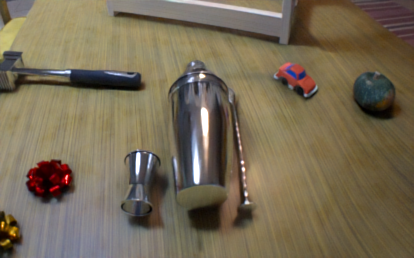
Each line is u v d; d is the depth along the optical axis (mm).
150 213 352
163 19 768
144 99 544
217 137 351
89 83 603
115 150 460
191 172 324
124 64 637
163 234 337
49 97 585
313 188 338
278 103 479
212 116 372
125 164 412
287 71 498
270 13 603
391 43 543
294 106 466
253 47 618
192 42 666
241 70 565
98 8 874
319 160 370
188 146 350
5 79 603
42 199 402
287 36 597
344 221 288
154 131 480
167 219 354
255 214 332
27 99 590
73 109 549
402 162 329
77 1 939
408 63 483
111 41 718
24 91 612
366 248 261
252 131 444
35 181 399
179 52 643
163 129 480
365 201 300
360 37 582
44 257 326
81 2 928
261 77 539
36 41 773
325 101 458
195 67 488
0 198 407
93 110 540
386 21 1941
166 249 319
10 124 537
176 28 723
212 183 308
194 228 336
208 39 667
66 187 415
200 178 314
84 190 408
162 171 416
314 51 573
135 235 342
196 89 412
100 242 339
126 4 780
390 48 531
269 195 349
